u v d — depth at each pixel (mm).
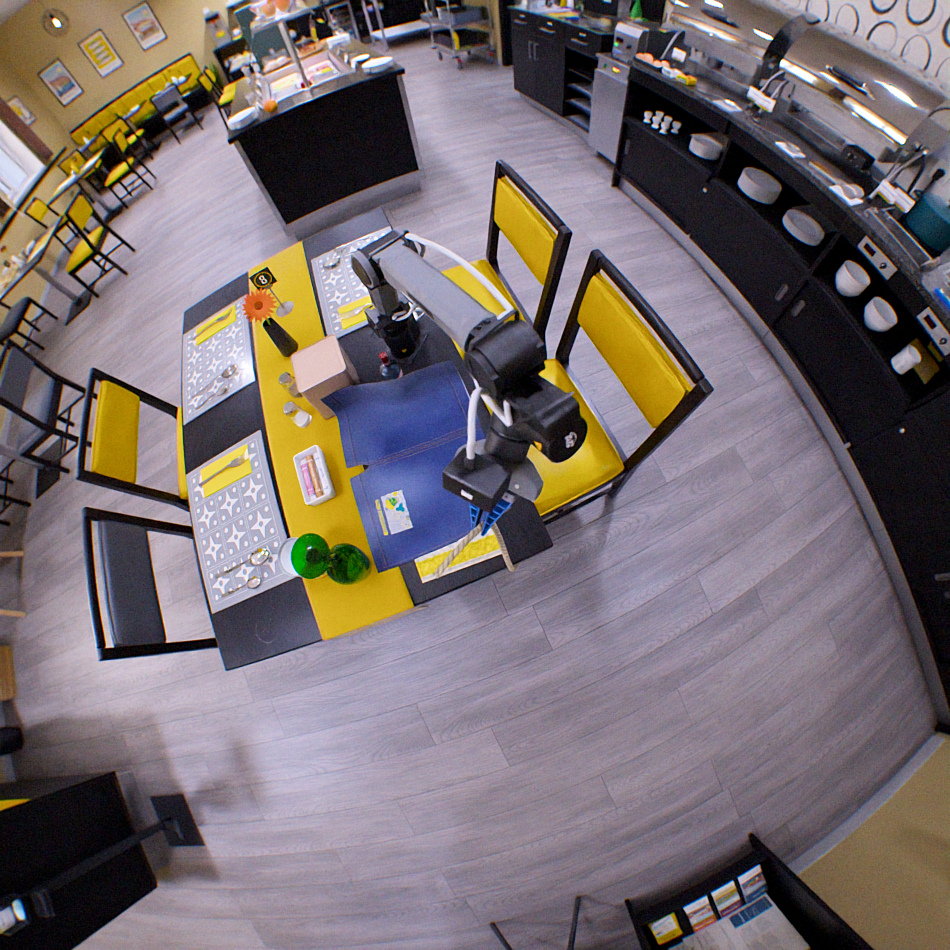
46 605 1602
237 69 2603
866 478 1246
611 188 2106
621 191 2091
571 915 965
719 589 1353
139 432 1887
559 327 1774
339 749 1296
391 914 1017
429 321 938
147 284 2389
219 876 1076
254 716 1354
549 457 422
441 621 1434
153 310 2245
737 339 1680
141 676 1432
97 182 3902
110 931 892
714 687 1234
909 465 998
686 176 1523
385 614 737
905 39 512
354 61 1437
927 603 1005
